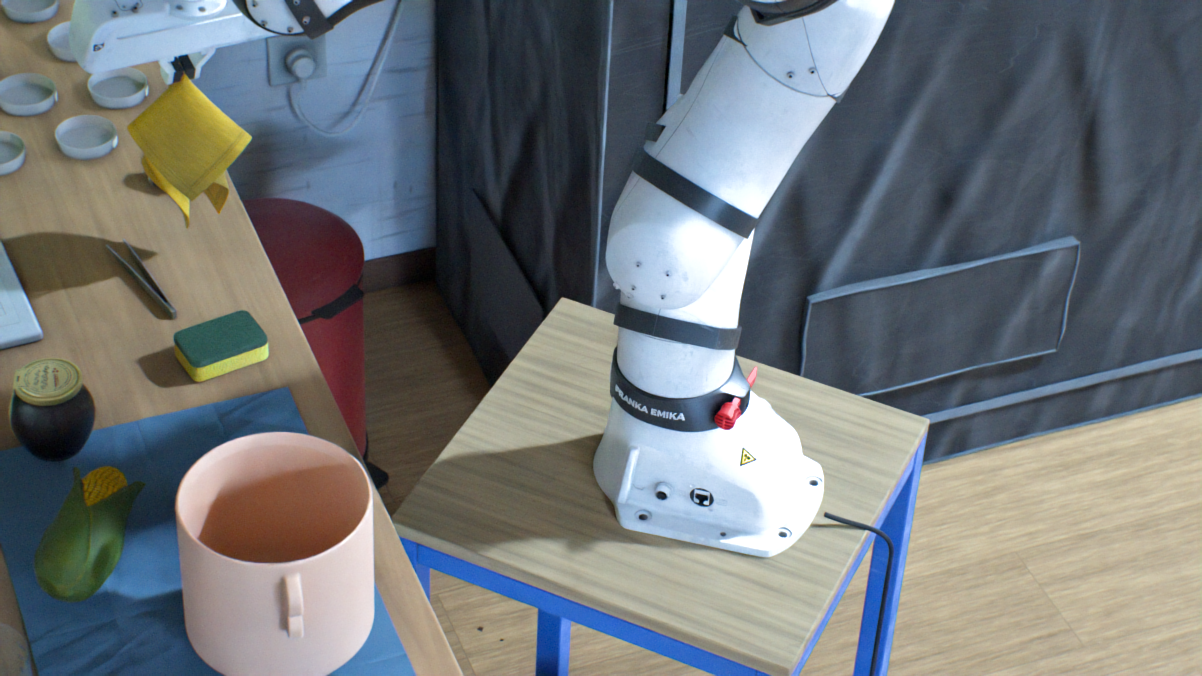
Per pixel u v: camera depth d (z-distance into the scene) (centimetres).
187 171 232.0
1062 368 357.3
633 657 328.0
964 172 326.4
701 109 213.9
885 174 320.8
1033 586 341.4
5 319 232.0
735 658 229.4
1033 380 356.6
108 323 234.2
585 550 237.5
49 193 248.7
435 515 240.1
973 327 344.1
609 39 289.0
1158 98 331.1
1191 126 336.7
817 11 202.3
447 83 356.9
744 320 327.2
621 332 233.5
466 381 367.7
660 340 229.4
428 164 371.6
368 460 354.0
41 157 253.0
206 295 237.9
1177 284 356.1
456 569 239.3
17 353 230.4
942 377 347.5
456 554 237.8
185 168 231.8
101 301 236.5
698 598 233.4
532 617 332.5
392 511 346.4
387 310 379.2
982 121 321.7
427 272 383.7
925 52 310.8
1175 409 370.4
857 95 310.1
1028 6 311.5
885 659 274.2
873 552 264.0
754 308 326.6
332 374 332.7
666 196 214.9
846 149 315.2
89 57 217.8
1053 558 345.7
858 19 204.4
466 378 368.2
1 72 263.8
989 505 353.0
